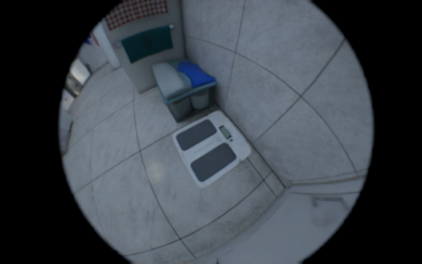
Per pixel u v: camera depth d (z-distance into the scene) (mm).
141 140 415
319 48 82
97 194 222
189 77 414
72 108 486
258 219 267
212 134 440
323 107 127
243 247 154
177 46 491
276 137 293
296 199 206
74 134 341
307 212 132
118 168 323
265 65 203
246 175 376
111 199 238
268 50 171
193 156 383
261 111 303
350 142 87
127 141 402
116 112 494
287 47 132
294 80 161
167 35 356
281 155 303
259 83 253
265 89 246
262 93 263
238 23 178
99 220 155
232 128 455
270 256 87
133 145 396
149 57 439
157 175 344
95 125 420
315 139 168
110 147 367
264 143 365
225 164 375
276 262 65
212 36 286
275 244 112
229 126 459
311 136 177
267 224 196
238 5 135
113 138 397
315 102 140
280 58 160
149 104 542
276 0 74
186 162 368
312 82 129
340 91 84
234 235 243
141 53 348
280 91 208
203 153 393
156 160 377
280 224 163
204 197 322
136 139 415
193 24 318
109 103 538
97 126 419
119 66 930
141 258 126
